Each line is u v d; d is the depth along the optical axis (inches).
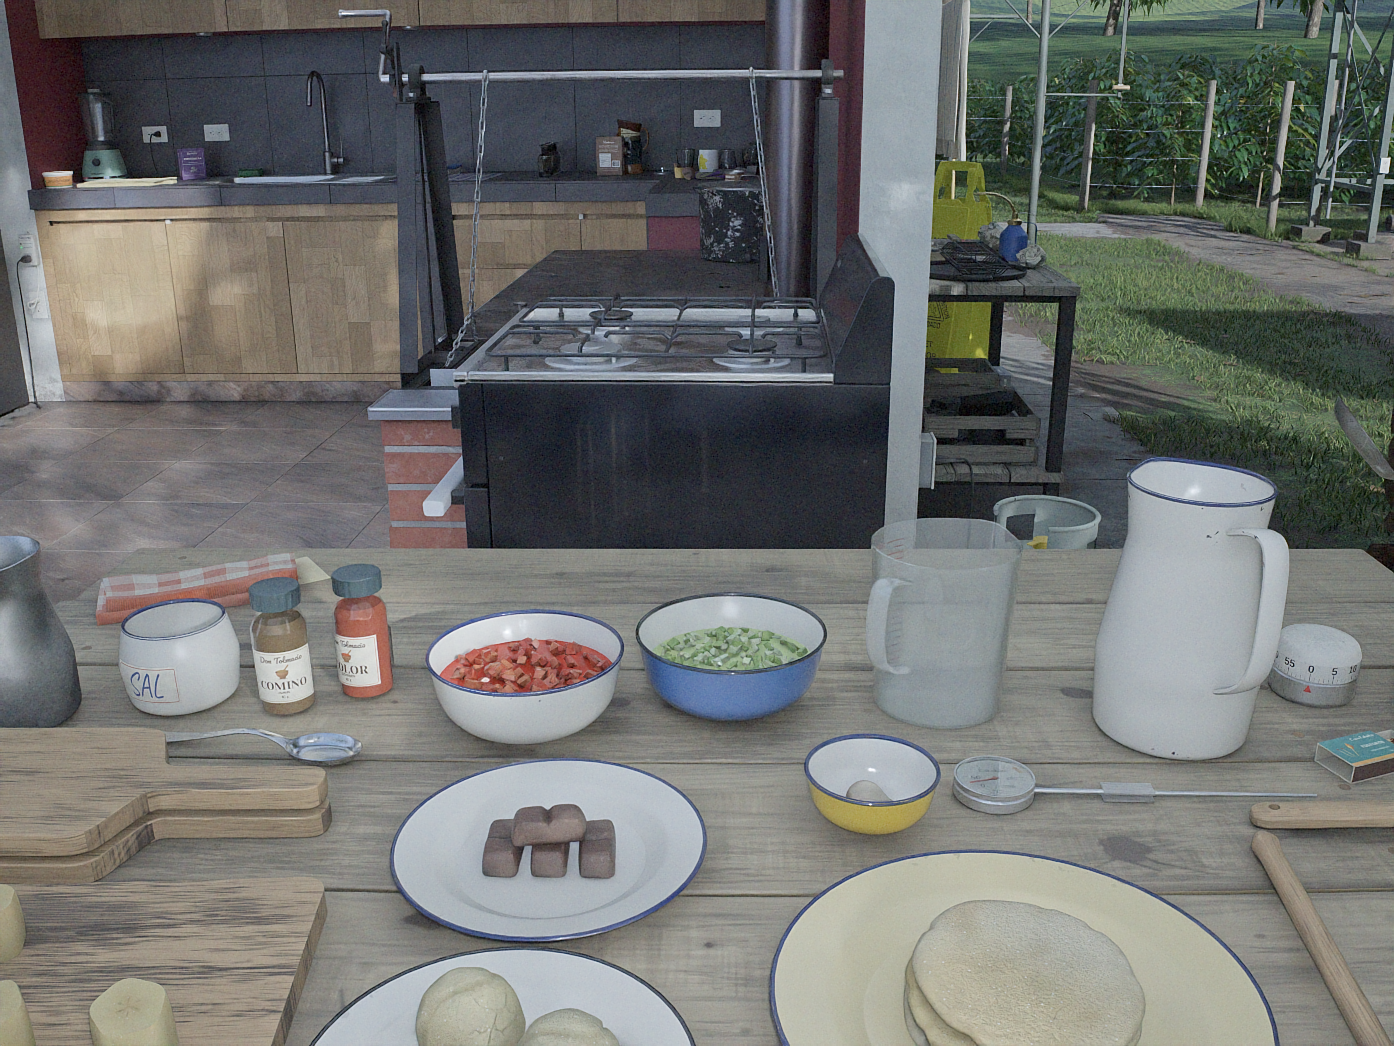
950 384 157.91
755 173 197.62
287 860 31.25
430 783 34.80
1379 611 45.58
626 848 31.65
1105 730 36.79
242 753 36.36
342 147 210.60
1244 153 518.18
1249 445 177.22
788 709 38.87
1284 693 38.98
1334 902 29.17
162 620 40.46
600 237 193.88
